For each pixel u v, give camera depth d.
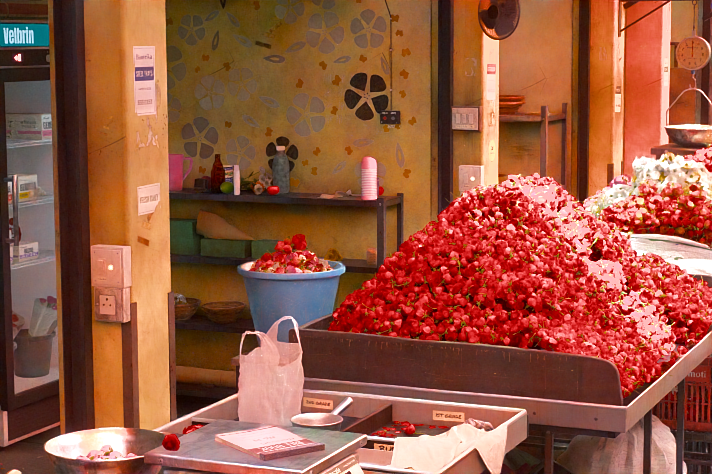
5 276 6.657
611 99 9.000
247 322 7.429
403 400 3.980
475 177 6.938
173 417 4.555
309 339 4.489
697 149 7.514
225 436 3.077
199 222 7.389
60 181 4.322
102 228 4.325
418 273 4.569
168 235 4.487
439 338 4.363
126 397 4.354
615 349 4.410
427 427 3.929
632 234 5.821
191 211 7.596
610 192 6.191
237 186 7.227
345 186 7.247
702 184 6.088
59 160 4.313
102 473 3.116
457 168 7.013
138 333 4.362
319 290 4.770
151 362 4.433
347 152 7.221
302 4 7.227
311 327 4.619
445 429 3.908
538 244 4.724
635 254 5.436
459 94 6.968
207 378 7.505
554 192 5.047
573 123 9.107
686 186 6.096
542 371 4.214
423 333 4.381
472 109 6.907
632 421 4.197
